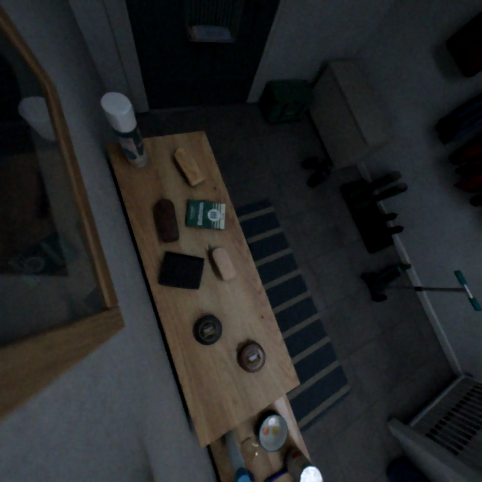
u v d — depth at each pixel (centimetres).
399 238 203.7
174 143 63.1
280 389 55.6
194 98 174.5
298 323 162.9
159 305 52.2
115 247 39.6
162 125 169.6
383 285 186.6
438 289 135.9
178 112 176.3
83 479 14.1
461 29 122.2
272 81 179.8
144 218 55.8
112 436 18.9
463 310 173.2
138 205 56.2
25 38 29.7
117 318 22.2
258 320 58.1
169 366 51.9
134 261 52.0
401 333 188.0
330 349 165.4
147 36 121.0
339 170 211.8
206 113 183.7
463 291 123.7
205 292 55.9
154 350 42.9
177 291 54.0
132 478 19.8
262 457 66.6
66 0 89.5
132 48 122.6
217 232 60.5
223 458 63.7
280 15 133.7
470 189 139.8
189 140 64.7
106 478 16.3
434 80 146.9
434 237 176.3
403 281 202.2
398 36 157.5
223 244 60.2
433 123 154.4
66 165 23.2
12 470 10.0
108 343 24.0
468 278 163.6
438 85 145.8
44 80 24.3
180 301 53.7
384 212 208.2
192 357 51.6
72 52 62.7
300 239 181.1
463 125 129.2
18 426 11.0
